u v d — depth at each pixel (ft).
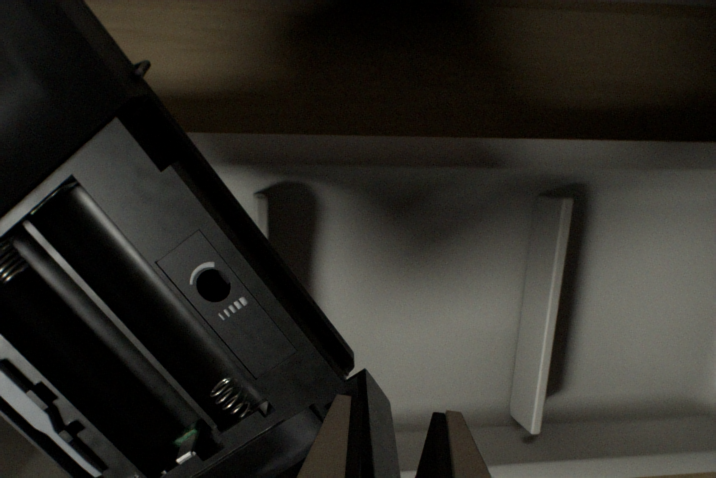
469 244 0.738
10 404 0.410
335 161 0.597
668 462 0.784
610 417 0.833
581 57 0.695
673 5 0.639
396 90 0.676
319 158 0.594
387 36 0.657
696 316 0.820
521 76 0.692
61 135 0.318
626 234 0.765
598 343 0.811
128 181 0.339
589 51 0.695
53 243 0.378
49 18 0.298
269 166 0.592
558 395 0.828
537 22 0.676
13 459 0.704
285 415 0.403
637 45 0.701
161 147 0.375
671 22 0.698
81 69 0.307
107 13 0.611
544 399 0.747
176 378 0.416
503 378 0.806
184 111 0.651
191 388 0.425
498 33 0.673
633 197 0.743
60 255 0.378
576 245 0.760
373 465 0.324
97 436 0.429
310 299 0.403
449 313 0.764
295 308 0.391
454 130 0.700
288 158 0.590
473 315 0.770
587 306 0.790
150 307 0.414
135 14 0.615
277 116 0.666
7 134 0.317
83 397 0.417
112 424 0.428
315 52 0.651
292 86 0.659
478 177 0.657
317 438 0.287
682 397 0.857
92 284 0.390
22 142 0.319
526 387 0.767
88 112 0.315
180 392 0.418
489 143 0.615
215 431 0.427
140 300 0.410
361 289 0.736
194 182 0.355
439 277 0.746
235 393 0.444
